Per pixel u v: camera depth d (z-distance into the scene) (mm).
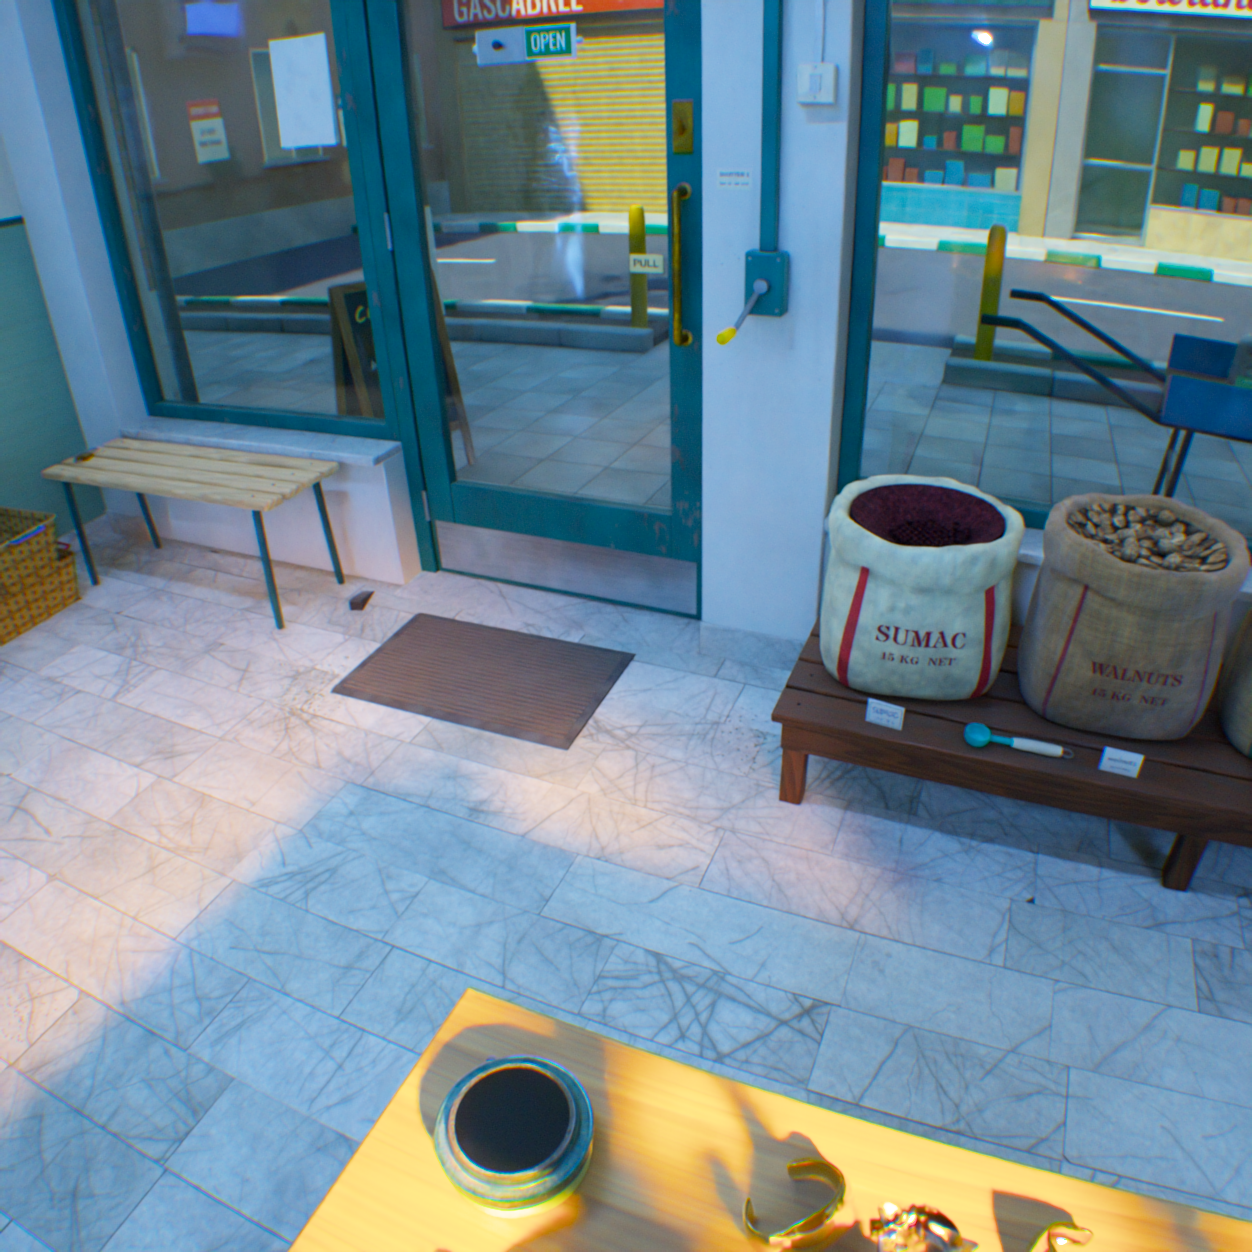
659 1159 525
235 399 4837
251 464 2636
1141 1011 1450
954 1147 524
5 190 2585
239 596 2815
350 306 3255
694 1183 511
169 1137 1270
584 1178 515
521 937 1646
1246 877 1701
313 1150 1268
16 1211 1147
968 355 5087
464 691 2328
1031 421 4245
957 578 1619
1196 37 9868
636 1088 569
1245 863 1735
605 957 1605
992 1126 1290
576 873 1788
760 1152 528
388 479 2674
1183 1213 472
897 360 5179
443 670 2417
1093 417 4323
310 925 1662
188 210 9434
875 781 2013
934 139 11276
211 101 9323
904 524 1830
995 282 4721
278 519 2931
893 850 1825
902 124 11330
